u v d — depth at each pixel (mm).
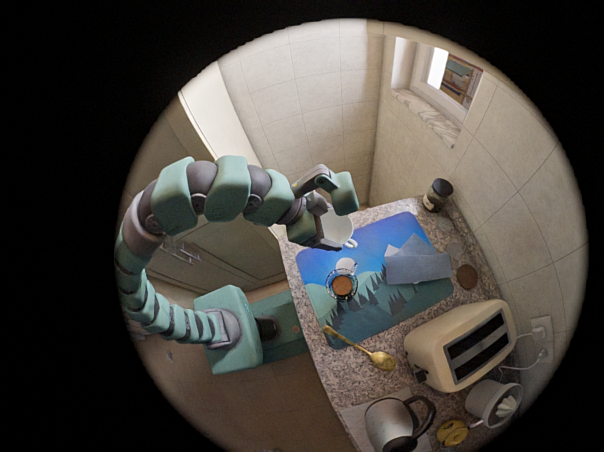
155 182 136
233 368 594
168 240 524
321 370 478
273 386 1178
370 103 784
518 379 380
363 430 404
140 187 270
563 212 209
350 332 515
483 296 544
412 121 632
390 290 556
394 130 794
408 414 336
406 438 247
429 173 693
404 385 459
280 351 1167
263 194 229
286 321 1141
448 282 562
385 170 1090
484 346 321
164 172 143
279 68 462
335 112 788
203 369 1167
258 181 217
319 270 577
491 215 461
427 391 447
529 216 323
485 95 269
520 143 260
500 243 456
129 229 116
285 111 688
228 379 1164
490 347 362
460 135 444
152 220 140
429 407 314
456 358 317
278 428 1028
